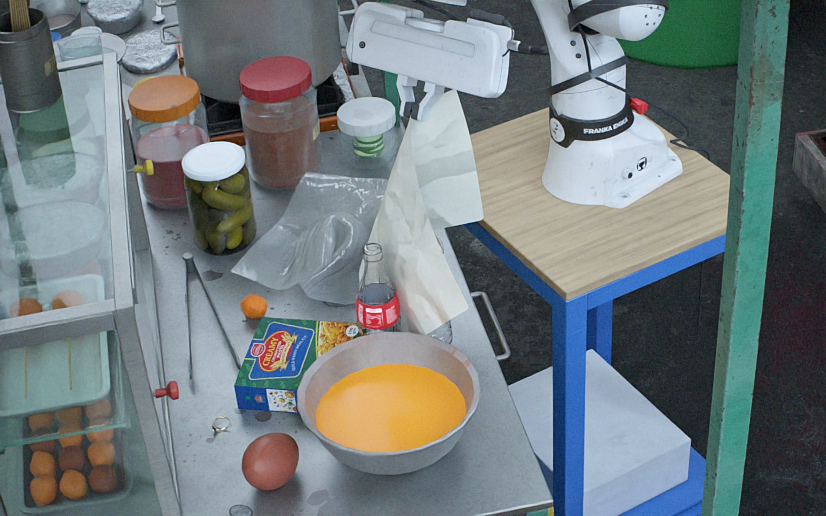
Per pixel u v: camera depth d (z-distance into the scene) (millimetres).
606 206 2219
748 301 841
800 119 3857
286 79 1994
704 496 958
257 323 1842
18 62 1628
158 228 2014
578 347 2132
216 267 1938
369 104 2110
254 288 1899
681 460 2560
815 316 3200
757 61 741
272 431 1685
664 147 2262
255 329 1832
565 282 2073
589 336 2809
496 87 1591
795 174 3647
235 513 1580
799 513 2737
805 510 2742
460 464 1637
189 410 1716
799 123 3841
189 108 1968
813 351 3107
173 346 1810
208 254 1961
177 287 1905
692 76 4045
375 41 1647
